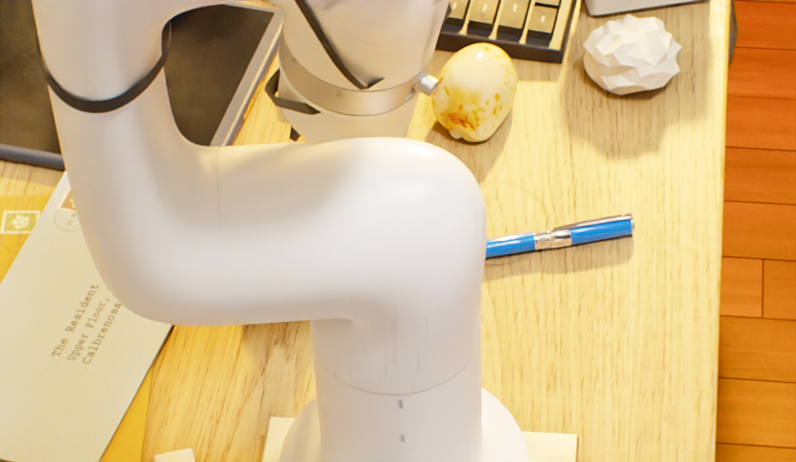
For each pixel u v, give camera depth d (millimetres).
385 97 1142
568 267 1366
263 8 1531
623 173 1419
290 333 1339
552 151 1436
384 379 1046
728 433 2230
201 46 1506
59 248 1384
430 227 995
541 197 1408
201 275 993
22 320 1345
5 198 1418
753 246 2403
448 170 1005
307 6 1103
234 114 1459
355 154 1006
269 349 1331
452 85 1428
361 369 1047
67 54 885
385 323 1021
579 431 1278
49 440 1278
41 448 1274
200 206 991
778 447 2217
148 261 980
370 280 999
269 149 1015
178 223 981
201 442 1284
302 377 1315
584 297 1348
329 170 1000
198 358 1328
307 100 1153
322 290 1001
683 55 1493
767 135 2519
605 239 1380
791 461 2203
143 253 975
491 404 1174
